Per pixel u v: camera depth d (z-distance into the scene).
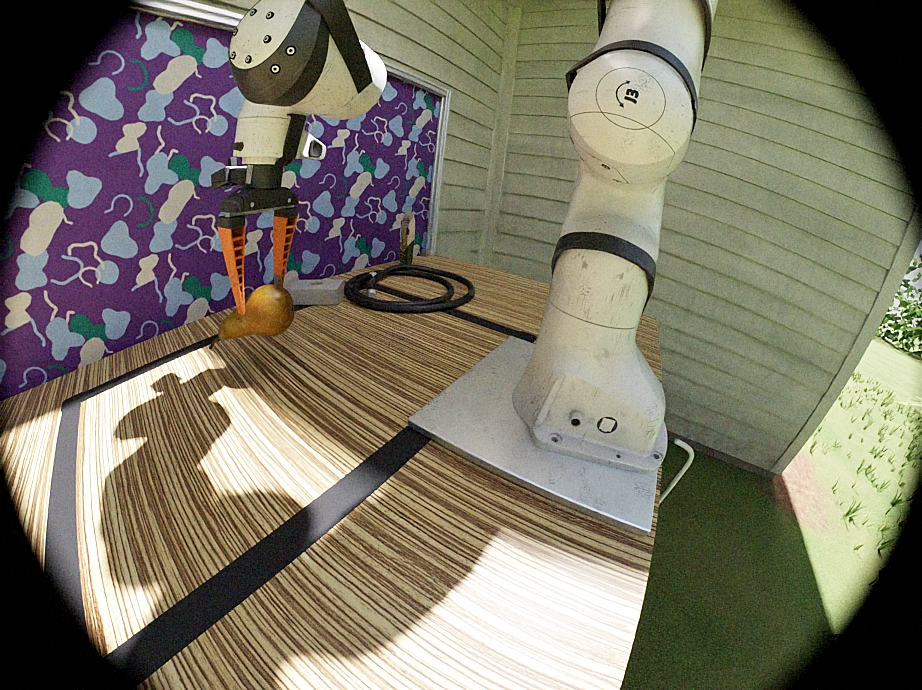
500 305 0.744
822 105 0.486
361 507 0.244
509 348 0.521
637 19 0.138
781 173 0.724
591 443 0.317
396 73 0.660
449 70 0.937
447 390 0.399
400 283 0.821
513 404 0.383
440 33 0.800
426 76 0.872
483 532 0.236
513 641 0.148
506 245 1.648
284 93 0.158
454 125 1.116
